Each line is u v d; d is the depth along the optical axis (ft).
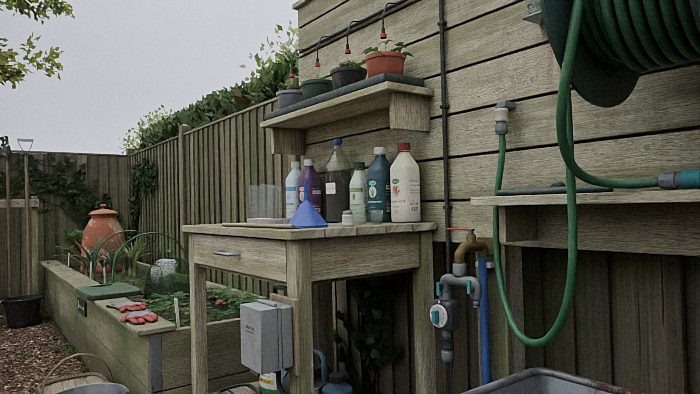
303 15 7.064
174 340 6.415
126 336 7.236
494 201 3.843
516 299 4.556
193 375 6.034
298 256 4.112
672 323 3.848
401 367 6.401
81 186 16.462
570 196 3.160
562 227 3.978
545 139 4.091
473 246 4.346
